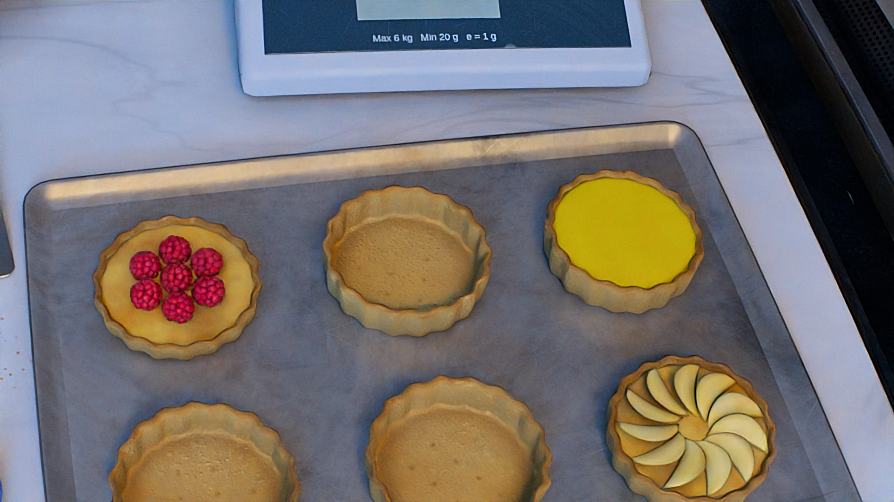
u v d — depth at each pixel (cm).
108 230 74.7
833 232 93.7
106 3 86.9
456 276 75.0
